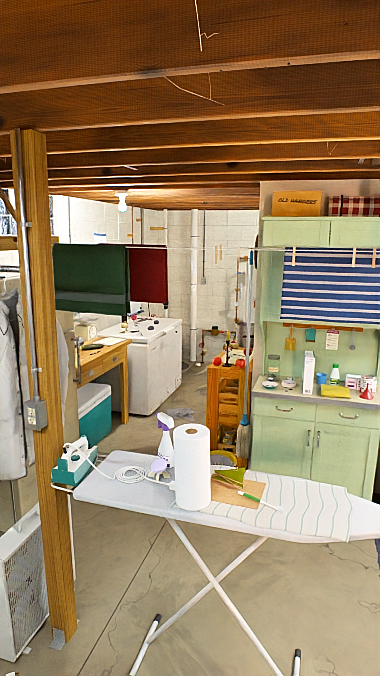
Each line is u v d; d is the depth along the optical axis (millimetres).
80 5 999
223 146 2140
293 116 1658
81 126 1487
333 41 875
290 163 2446
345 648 2013
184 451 1507
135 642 2038
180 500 1572
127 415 4479
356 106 1241
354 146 1980
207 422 3390
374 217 2470
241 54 929
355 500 1635
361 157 1987
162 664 1931
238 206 5351
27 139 1520
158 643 2035
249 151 2112
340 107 1253
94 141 1899
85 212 4500
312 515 1544
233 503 1605
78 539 2742
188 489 1541
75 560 2561
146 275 2497
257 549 2673
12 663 1919
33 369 1699
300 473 2861
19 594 1920
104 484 1727
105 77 1024
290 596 2317
